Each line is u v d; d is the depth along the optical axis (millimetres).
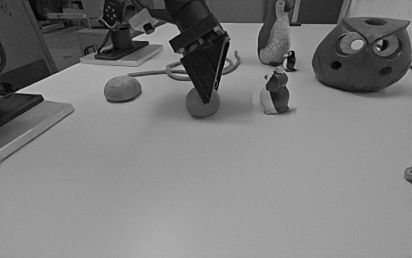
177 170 265
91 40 1558
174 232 200
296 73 520
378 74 384
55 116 357
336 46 406
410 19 575
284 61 523
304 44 738
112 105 409
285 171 259
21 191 244
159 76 526
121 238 197
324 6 1534
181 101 415
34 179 258
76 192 241
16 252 188
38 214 219
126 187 245
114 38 622
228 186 243
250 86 465
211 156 284
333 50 407
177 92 449
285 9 500
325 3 1525
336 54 403
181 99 422
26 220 214
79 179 257
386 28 368
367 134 315
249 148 296
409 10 572
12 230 205
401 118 348
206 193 236
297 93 431
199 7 308
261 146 299
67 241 195
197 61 319
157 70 533
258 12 1642
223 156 284
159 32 972
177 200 229
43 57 2487
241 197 230
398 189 234
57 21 5606
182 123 352
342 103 393
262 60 570
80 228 205
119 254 185
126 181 252
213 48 310
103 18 591
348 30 392
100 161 282
